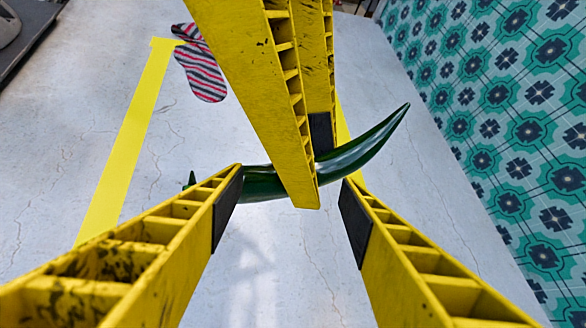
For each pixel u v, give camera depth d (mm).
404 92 653
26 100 381
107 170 349
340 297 327
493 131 470
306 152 129
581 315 345
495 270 407
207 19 86
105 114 400
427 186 479
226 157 408
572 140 360
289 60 107
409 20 711
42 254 278
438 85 602
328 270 343
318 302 317
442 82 590
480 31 502
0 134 343
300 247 352
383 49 766
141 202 336
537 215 398
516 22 437
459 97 544
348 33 771
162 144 394
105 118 396
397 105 611
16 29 414
